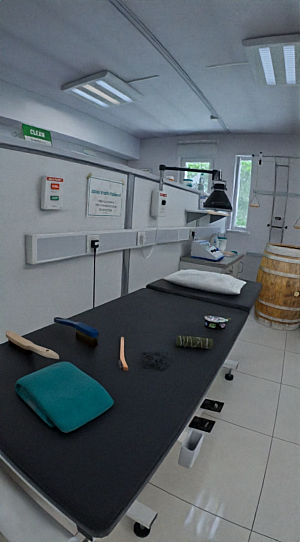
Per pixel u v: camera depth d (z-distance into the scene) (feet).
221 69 6.029
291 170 10.427
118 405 1.989
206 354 2.905
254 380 5.969
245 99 7.666
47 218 3.486
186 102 8.578
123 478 1.324
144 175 5.340
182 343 3.037
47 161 3.284
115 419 1.826
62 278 3.929
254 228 11.727
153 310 4.206
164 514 2.737
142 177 5.367
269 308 9.082
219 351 2.987
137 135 13.427
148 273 6.311
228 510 2.775
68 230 3.875
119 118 10.802
